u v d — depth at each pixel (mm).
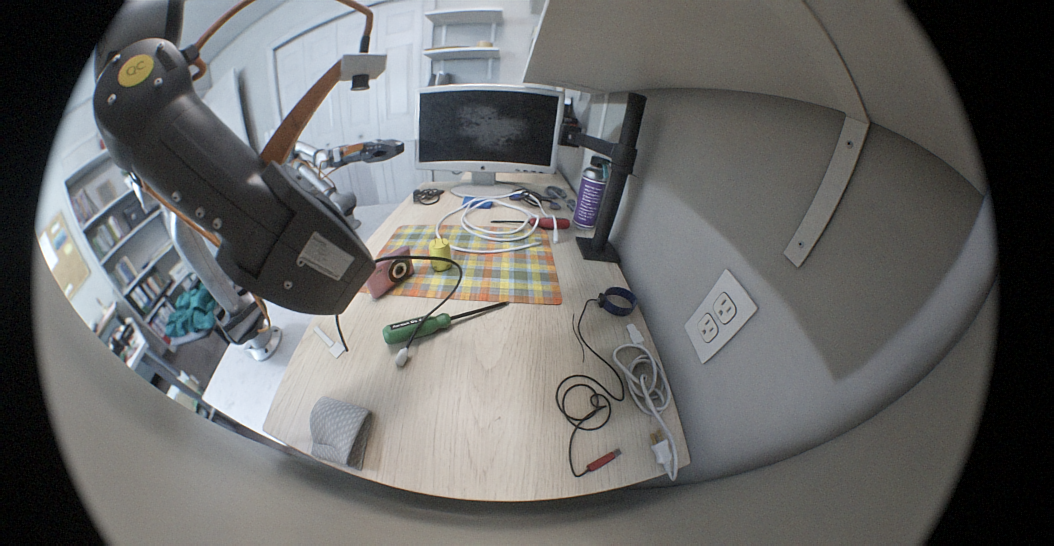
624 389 274
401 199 1736
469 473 187
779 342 123
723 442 160
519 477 188
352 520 81
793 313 110
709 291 239
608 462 200
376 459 177
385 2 561
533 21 789
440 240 400
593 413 246
